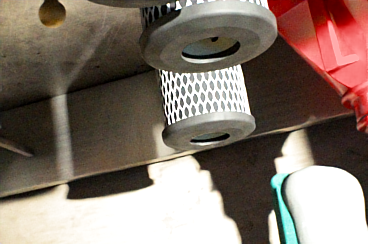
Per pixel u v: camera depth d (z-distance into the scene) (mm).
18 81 595
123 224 602
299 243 84
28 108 649
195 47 307
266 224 561
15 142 591
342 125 563
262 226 561
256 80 581
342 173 94
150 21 283
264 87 577
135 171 613
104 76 615
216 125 406
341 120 565
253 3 271
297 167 566
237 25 272
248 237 562
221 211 576
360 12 379
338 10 391
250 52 301
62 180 616
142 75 619
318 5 387
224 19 267
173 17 267
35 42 525
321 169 96
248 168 580
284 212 90
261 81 579
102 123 618
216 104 408
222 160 589
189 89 413
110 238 602
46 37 520
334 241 83
